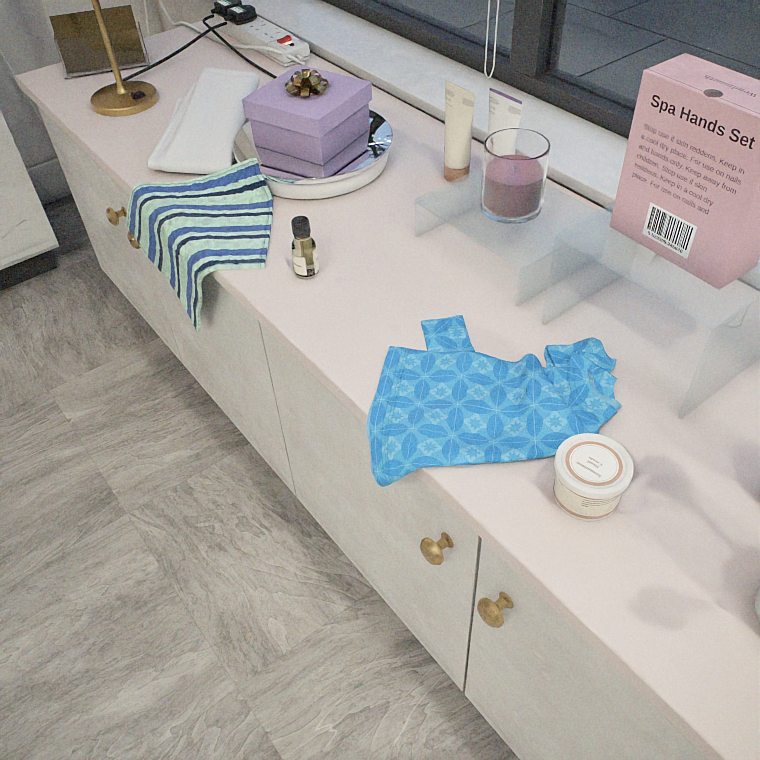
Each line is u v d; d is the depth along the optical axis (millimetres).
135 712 1116
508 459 730
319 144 1048
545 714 838
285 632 1196
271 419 1190
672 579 641
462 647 961
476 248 990
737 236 667
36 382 1624
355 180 1081
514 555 664
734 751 543
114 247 1552
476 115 1210
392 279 950
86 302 1814
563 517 689
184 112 1210
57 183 2120
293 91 1080
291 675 1147
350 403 813
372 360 846
